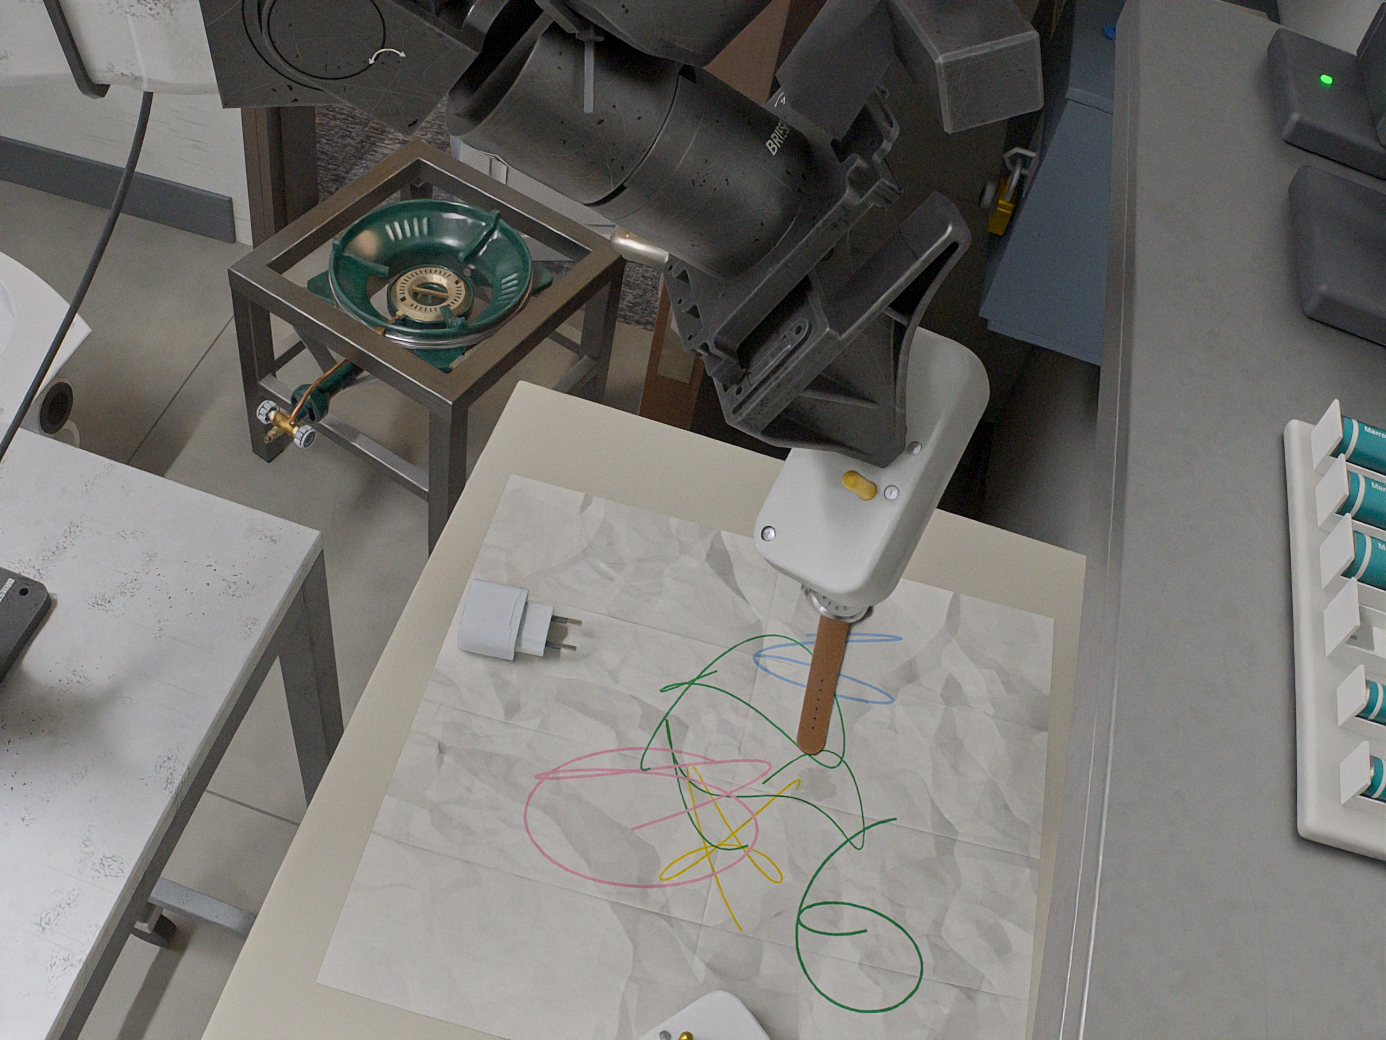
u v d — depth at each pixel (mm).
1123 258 470
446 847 716
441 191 2505
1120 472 390
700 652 824
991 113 357
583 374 2007
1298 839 313
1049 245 1098
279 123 2142
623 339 2330
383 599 1917
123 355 2122
